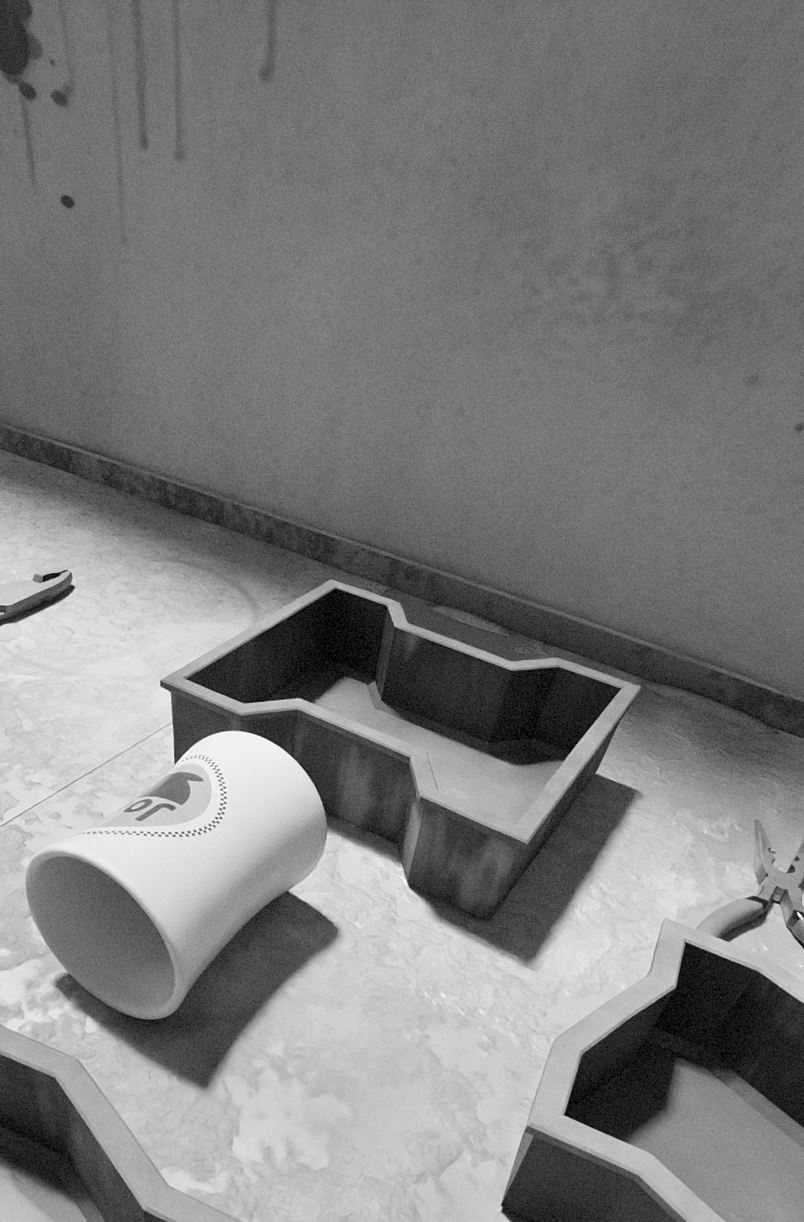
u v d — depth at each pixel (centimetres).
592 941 44.5
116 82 73.5
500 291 63.1
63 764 52.8
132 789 51.5
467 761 54.9
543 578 72.3
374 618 58.7
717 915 44.8
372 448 75.5
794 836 52.3
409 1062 38.1
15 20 76.9
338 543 75.9
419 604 72.9
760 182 53.7
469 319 65.3
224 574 74.9
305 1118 35.7
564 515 68.6
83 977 39.3
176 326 80.9
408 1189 33.7
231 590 72.6
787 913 46.4
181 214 75.0
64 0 73.8
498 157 59.7
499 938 44.2
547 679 53.4
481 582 75.9
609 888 47.6
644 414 61.6
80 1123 28.4
